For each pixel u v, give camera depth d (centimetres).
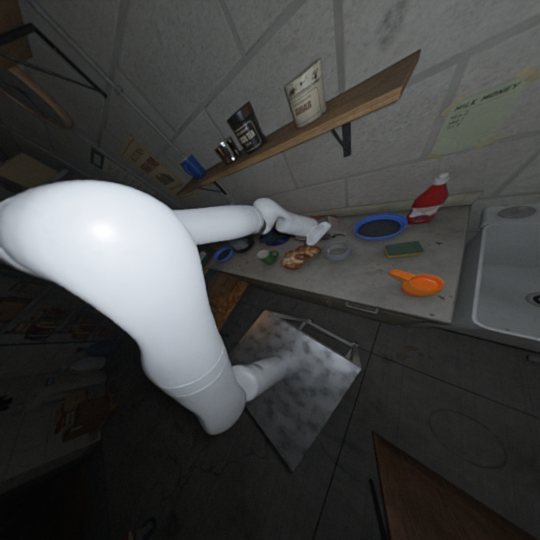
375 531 71.8
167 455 137.1
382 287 51.4
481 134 37.0
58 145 103.5
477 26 25.7
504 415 71.5
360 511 76.4
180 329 12.5
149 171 97.7
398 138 43.0
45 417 189.2
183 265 11.2
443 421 78.4
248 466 106.2
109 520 131.9
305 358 49.2
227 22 33.5
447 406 80.2
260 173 70.6
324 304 114.2
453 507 57.5
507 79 29.4
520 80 28.9
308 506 84.9
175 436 142.8
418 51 28.8
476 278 44.2
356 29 29.4
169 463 132.7
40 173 127.0
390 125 40.9
